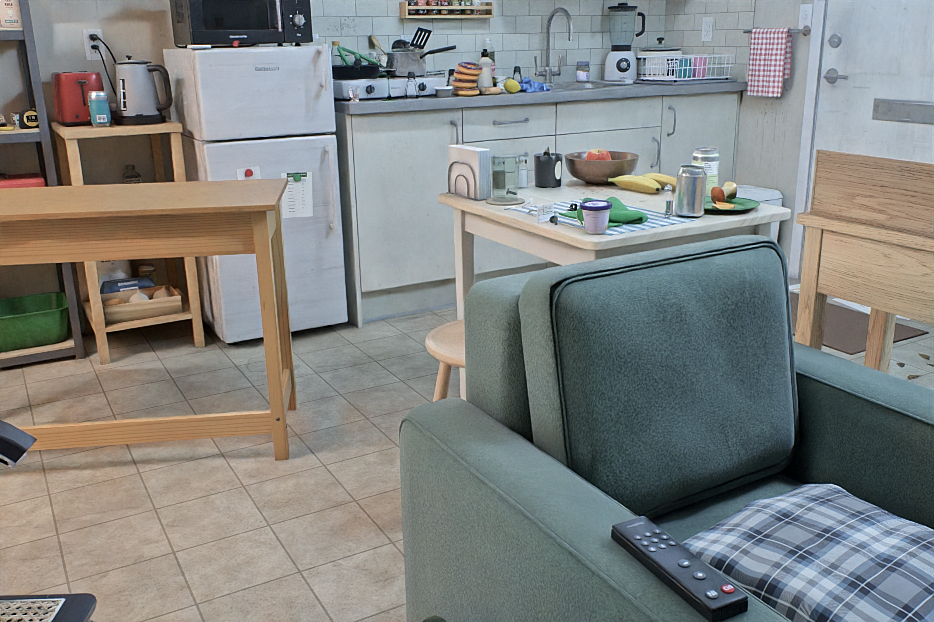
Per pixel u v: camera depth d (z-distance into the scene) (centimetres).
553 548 100.6
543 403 124.1
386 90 348.3
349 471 241.1
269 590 189.5
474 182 222.2
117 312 325.9
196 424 242.7
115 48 341.4
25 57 325.4
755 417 138.0
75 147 301.5
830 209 166.2
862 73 372.8
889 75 362.4
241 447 256.5
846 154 161.1
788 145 413.1
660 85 409.6
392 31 395.1
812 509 116.8
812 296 172.1
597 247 178.7
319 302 346.8
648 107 406.0
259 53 311.1
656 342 125.8
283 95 319.1
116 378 311.2
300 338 349.5
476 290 133.8
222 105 309.3
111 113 336.4
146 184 259.2
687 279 129.3
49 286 351.2
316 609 182.9
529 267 403.2
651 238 185.0
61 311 326.6
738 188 423.2
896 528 112.8
